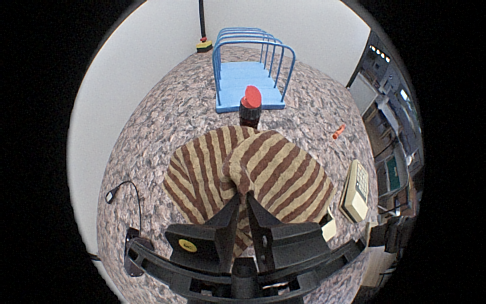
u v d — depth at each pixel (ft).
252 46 1.579
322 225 0.469
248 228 0.428
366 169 0.724
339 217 0.563
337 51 0.990
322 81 1.283
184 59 1.413
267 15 0.979
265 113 0.871
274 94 0.895
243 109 0.605
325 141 0.805
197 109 0.866
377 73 5.767
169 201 0.572
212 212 0.529
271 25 1.130
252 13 0.998
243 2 0.815
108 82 0.331
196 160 0.537
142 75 0.807
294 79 1.163
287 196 0.489
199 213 0.552
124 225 0.427
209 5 0.857
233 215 0.272
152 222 0.499
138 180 0.594
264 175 0.466
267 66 1.252
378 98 3.045
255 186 0.447
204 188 0.550
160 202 0.561
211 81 1.044
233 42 0.432
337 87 1.313
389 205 2.428
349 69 1.100
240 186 0.352
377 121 5.657
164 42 0.833
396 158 1.223
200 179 0.538
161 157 0.681
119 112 0.668
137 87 0.816
